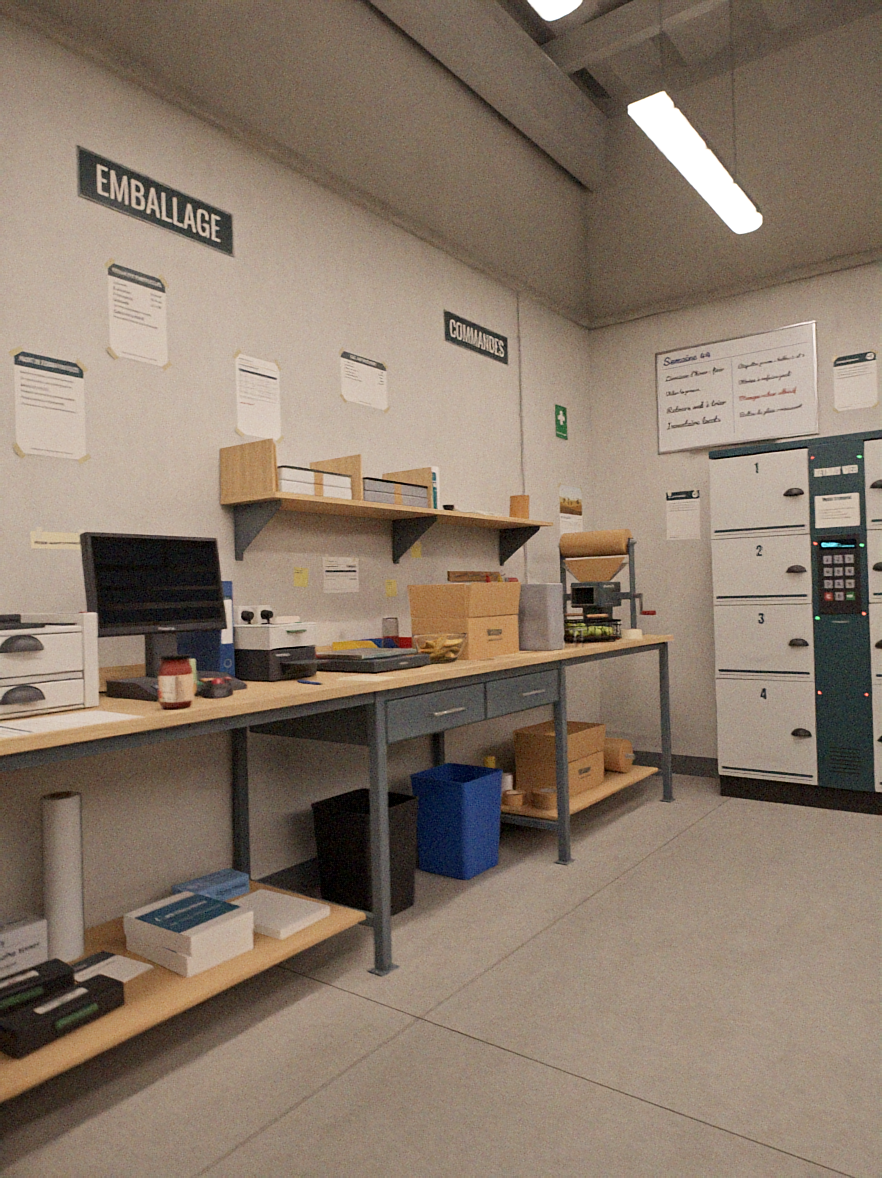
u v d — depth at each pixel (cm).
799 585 417.1
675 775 497.0
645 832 382.6
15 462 232.6
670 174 499.3
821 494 410.4
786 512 420.5
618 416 521.7
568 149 476.6
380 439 362.0
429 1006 226.7
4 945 210.9
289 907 249.0
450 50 386.8
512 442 452.8
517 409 458.1
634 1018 217.3
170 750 271.2
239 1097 187.7
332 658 280.7
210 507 286.8
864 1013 216.5
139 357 265.3
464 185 421.1
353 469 310.0
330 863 291.1
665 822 398.0
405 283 379.3
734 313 477.3
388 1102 184.3
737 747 436.9
